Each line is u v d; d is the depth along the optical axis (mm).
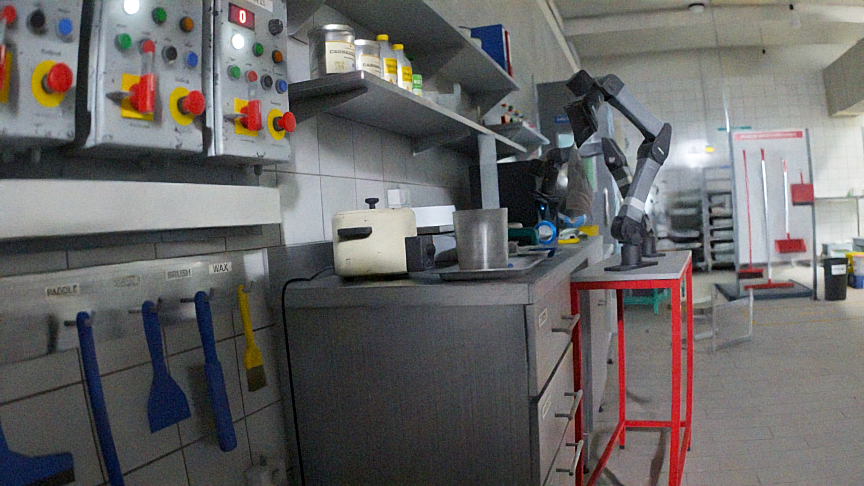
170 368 977
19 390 660
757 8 6505
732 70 8588
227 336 1139
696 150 8866
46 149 670
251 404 1193
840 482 1656
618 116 9260
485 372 1126
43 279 722
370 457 1221
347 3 1571
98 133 698
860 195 7409
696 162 8900
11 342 654
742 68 8529
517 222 2527
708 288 6817
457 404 1148
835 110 7751
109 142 713
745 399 2761
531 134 3409
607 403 3014
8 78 537
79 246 769
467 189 2794
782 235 5321
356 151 1727
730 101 8641
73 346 767
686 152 8942
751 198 5408
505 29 3858
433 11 1699
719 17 6689
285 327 1238
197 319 984
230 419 1008
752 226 5422
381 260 1269
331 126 1589
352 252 1274
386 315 1186
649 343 4295
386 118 1725
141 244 931
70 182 696
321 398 1251
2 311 644
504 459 1124
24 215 618
